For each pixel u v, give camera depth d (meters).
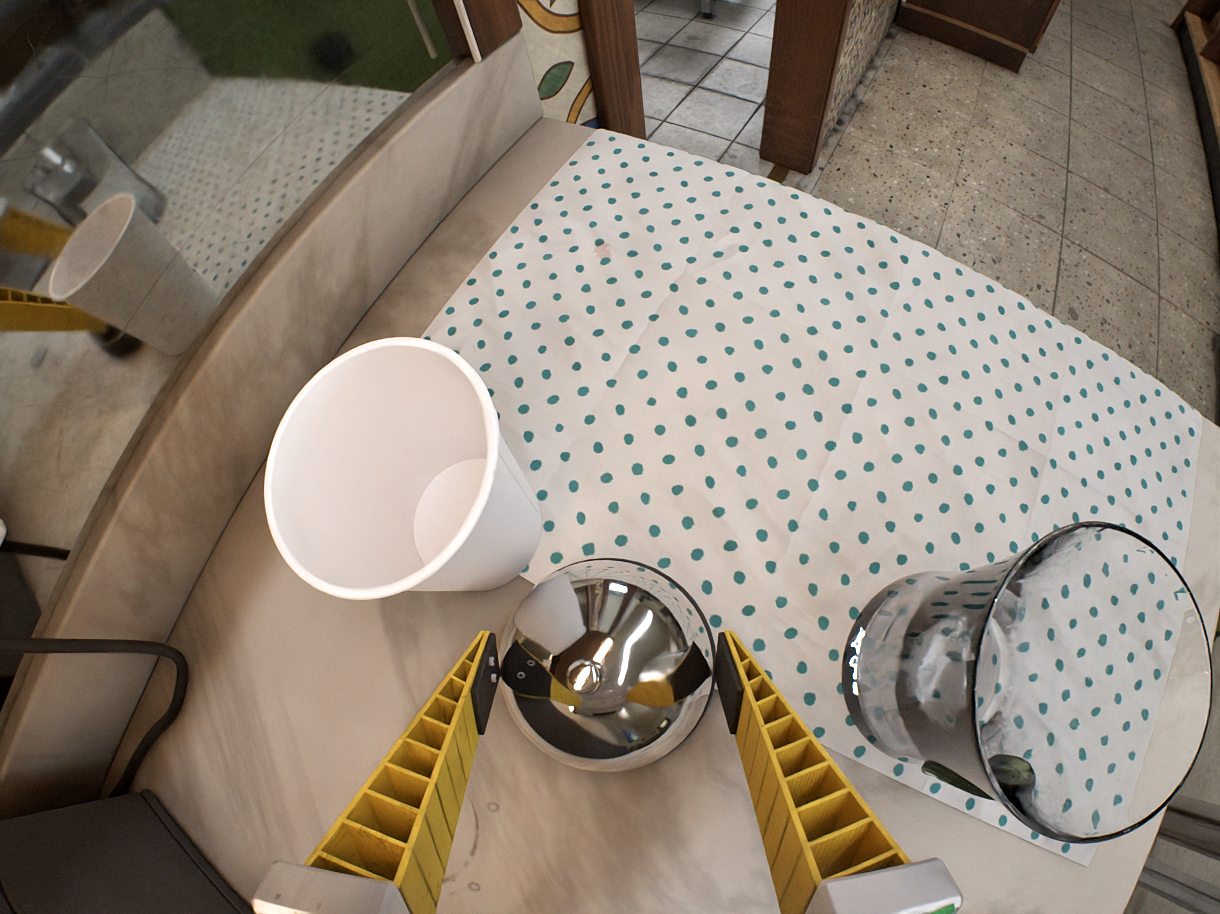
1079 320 1.160
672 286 0.259
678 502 0.224
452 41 0.231
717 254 0.262
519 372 0.253
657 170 0.287
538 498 0.232
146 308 0.168
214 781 0.204
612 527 0.224
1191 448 0.196
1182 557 0.181
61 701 0.172
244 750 0.209
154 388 0.187
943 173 1.366
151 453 0.188
